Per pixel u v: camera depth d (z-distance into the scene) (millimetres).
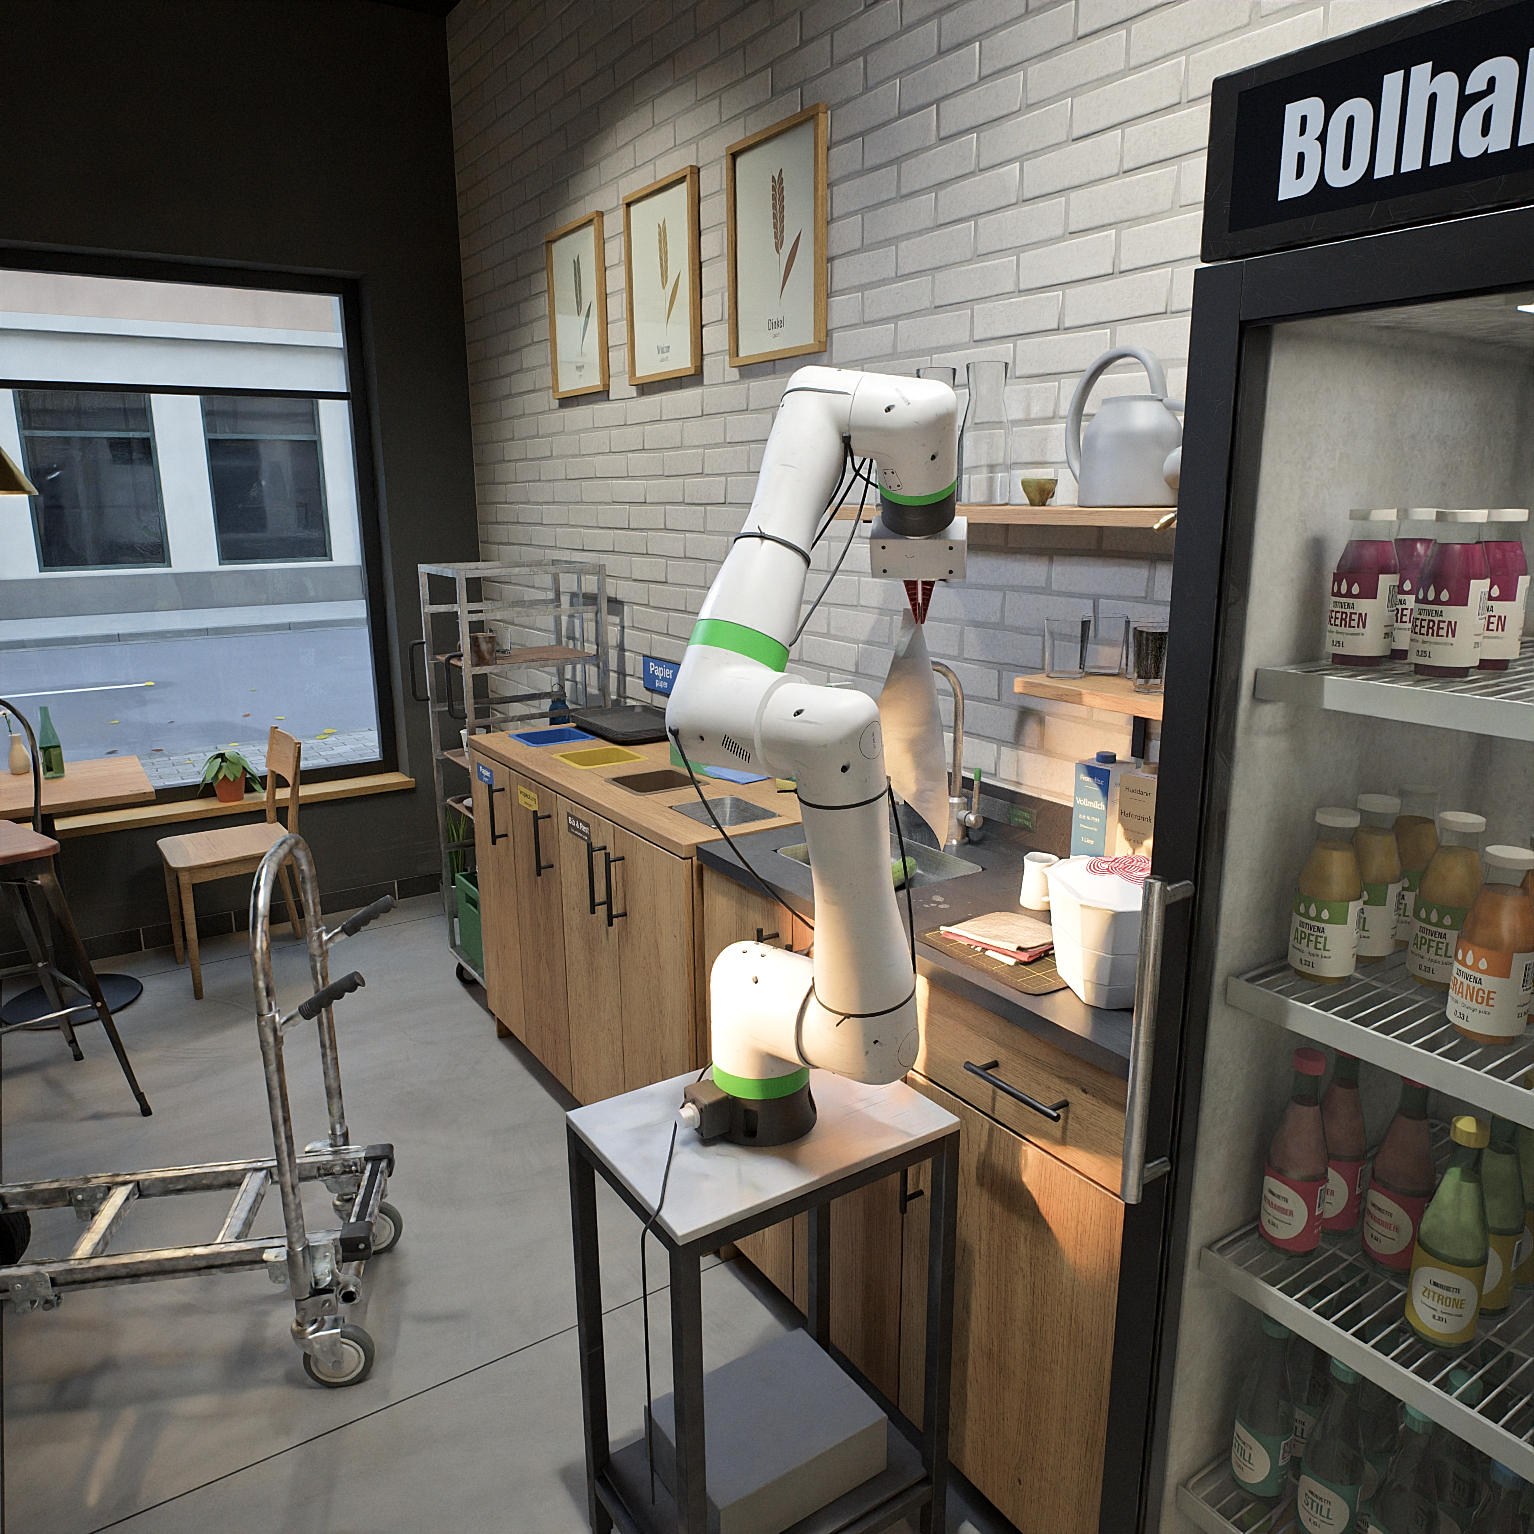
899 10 2175
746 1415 1699
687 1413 1399
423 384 4268
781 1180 1442
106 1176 2263
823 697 1254
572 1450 1940
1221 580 1018
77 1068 3254
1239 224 956
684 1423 1401
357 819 4444
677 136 2888
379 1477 1886
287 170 3879
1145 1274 1201
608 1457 1734
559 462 3765
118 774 3630
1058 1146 1491
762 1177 1449
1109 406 1700
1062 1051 1462
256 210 3851
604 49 3141
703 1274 2381
